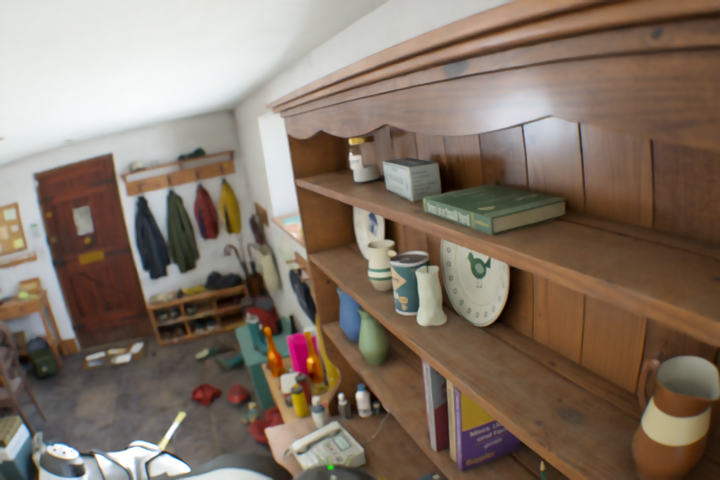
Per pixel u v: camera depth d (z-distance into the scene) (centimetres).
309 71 186.2
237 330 360.4
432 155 100.5
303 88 101.5
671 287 33.7
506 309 85.3
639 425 40.1
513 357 73.9
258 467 39.1
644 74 28.6
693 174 41.7
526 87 42.4
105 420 312.5
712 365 35.9
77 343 447.0
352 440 144.2
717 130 23.5
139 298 467.6
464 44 45.7
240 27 112.3
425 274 89.0
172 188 460.7
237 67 183.5
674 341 47.5
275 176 341.6
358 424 162.6
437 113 59.9
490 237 57.8
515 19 35.5
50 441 277.0
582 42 32.9
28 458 233.0
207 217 468.8
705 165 39.7
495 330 84.6
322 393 255.2
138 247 452.2
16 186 396.3
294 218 323.7
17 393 273.4
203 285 481.0
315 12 111.0
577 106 36.6
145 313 471.9
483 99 49.7
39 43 72.3
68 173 420.0
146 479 90.6
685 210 43.8
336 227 158.0
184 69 158.3
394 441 149.6
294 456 147.7
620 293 36.4
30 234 409.9
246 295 468.3
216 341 450.4
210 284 466.1
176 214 456.3
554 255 47.5
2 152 254.3
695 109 24.9
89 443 279.9
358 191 107.5
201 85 217.2
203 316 490.0
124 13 74.4
